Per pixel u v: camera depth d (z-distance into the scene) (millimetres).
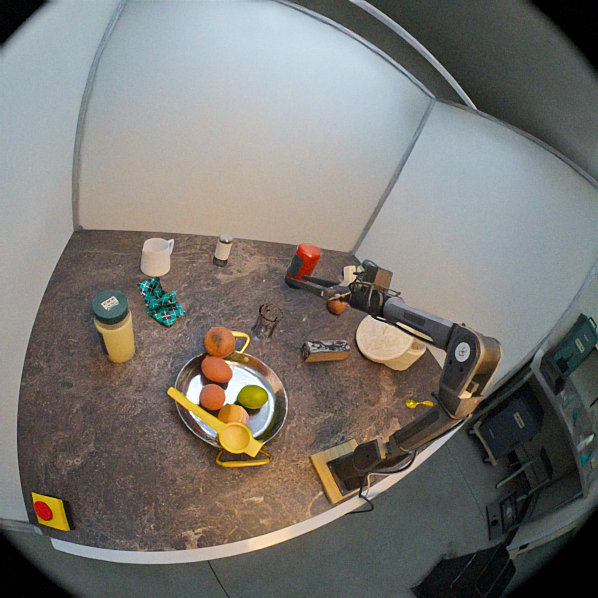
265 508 365
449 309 923
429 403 730
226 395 549
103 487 261
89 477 260
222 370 541
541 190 510
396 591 433
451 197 892
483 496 1030
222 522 312
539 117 840
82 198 681
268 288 921
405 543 752
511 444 1124
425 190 1010
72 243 685
